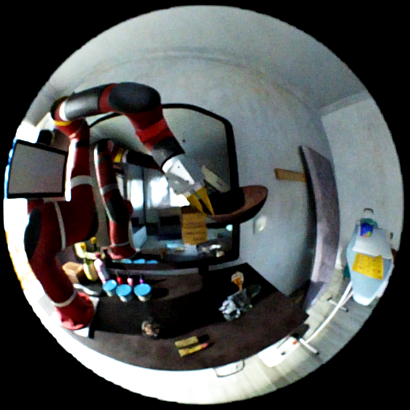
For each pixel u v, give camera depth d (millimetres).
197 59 451
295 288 793
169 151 251
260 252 614
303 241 726
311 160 594
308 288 530
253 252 602
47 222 80
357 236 264
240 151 554
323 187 591
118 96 108
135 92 118
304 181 630
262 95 585
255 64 475
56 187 146
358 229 321
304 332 261
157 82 423
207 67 478
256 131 573
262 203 221
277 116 616
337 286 487
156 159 268
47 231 76
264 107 588
